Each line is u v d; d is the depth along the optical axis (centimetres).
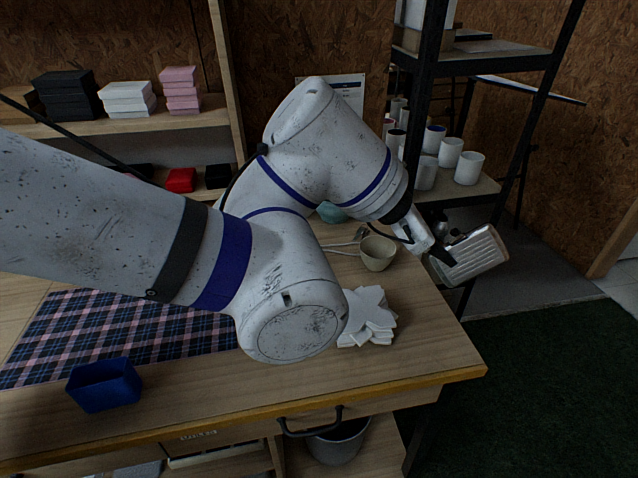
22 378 68.6
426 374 68.1
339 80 98.3
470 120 307.7
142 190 23.7
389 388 66.2
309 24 88.9
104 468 69.8
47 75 73.3
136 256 22.4
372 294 78.0
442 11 77.7
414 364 69.7
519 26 240.6
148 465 95.2
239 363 70.4
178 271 23.8
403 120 158.9
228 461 95.6
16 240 19.2
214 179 91.0
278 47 90.7
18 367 70.6
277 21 87.2
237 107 82.1
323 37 91.3
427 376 67.6
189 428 60.8
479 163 113.3
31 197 19.2
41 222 19.5
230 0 82.8
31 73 84.3
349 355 71.5
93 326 78.4
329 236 104.4
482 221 262.5
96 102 77.5
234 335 75.8
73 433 60.3
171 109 77.9
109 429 60.7
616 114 183.7
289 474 117.5
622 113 180.7
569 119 210.9
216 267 25.3
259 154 36.6
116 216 21.6
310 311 27.0
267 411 62.7
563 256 227.6
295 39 90.4
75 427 61.1
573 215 216.3
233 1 83.0
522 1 235.7
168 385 66.9
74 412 63.2
